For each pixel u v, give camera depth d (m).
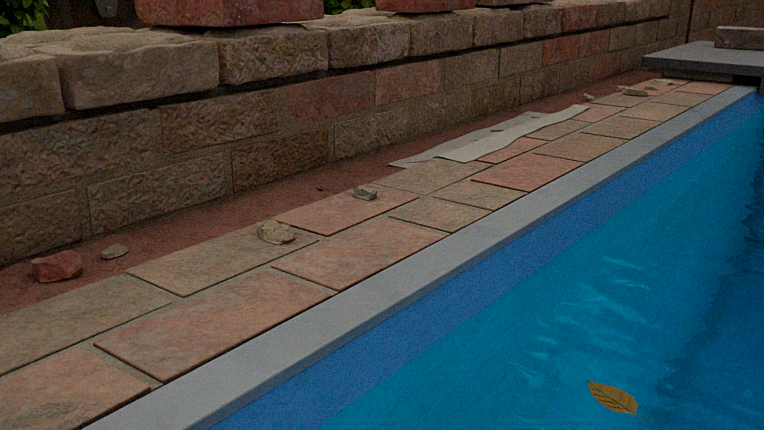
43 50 0.885
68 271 0.814
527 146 1.319
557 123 1.512
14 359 0.599
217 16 1.020
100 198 0.913
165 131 0.971
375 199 1.015
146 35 0.962
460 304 0.822
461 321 0.833
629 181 1.235
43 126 0.842
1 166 0.806
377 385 0.714
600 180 1.113
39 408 0.534
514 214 0.957
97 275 0.836
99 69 0.872
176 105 0.977
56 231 0.872
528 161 1.219
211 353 0.612
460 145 1.437
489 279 0.870
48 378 0.572
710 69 2.042
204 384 0.566
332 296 0.729
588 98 1.914
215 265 0.789
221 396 0.551
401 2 1.396
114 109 0.923
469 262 0.814
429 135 1.495
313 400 0.633
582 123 1.516
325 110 1.225
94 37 0.925
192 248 0.835
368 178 1.222
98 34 1.005
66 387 0.560
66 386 0.562
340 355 0.652
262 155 1.126
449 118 1.554
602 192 1.134
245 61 1.058
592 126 1.500
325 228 0.901
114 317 0.673
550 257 1.014
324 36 1.182
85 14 2.466
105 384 0.564
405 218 0.941
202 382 0.569
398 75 1.370
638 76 2.366
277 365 0.594
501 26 1.642
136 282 0.752
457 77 1.544
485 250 0.840
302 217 0.939
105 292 0.724
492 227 0.909
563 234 1.036
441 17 1.462
